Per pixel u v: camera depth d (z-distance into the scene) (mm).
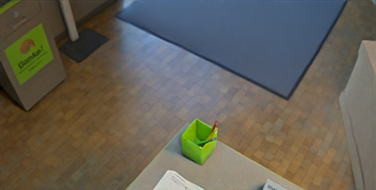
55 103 2247
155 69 2433
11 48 1844
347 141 1960
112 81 2368
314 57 2478
